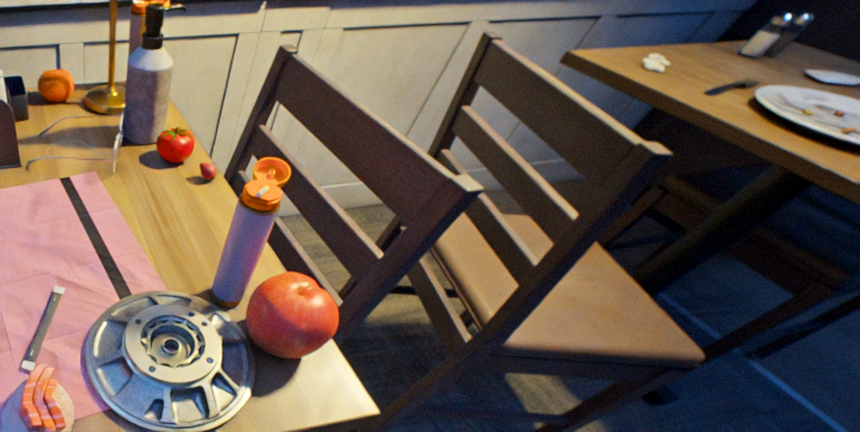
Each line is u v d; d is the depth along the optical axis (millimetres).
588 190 1941
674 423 1196
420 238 504
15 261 531
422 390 945
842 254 974
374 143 564
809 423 1194
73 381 423
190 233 570
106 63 1215
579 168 612
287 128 1481
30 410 355
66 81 784
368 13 1241
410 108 1526
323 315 391
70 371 430
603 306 862
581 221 607
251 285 510
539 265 680
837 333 1410
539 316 844
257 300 419
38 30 1113
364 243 586
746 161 1537
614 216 579
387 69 1395
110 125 758
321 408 407
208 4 1144
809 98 848
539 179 691
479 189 456
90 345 443
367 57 1351
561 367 845
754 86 915
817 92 851
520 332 818
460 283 920
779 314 1042
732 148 1565
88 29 1134
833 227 1040
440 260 983
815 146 747
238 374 422
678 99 864
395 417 1034
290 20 1215
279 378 428
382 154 553
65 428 377
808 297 995
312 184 674
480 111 1596
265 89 762
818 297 981
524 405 1232
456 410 1009
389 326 1418
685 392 1261
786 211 1081
